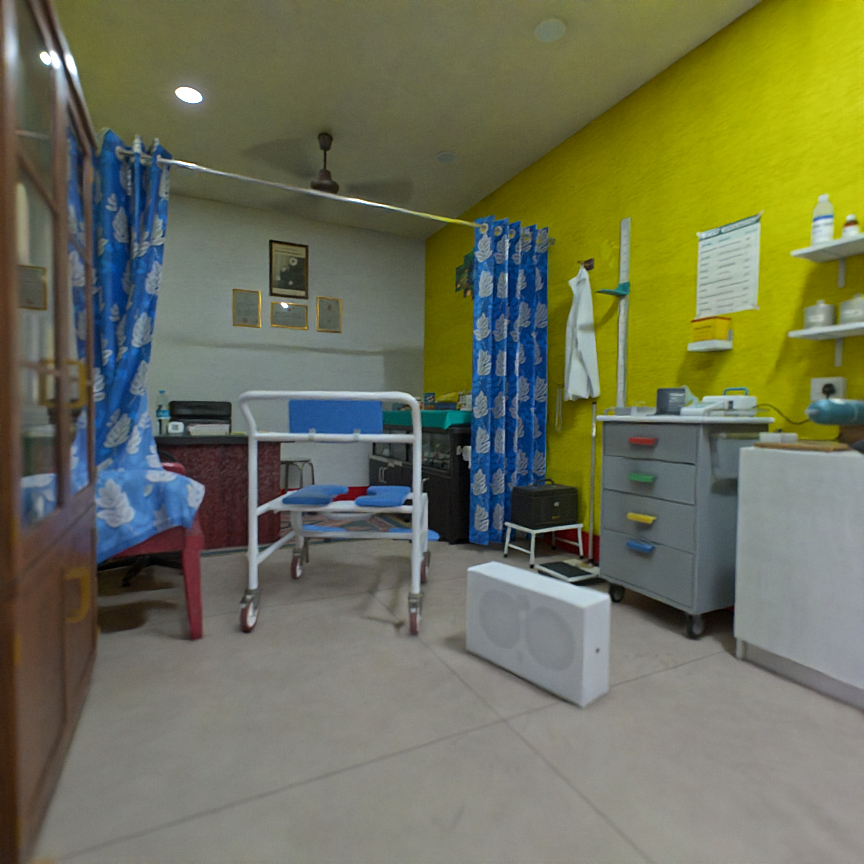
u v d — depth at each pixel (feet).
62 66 4.090
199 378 14.473
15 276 2.908
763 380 7.321
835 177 6.502
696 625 6.747
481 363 10.729
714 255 7.982
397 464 14.083
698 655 6.300
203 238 14.393
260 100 9.783
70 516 4.288
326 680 5.616
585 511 10.576
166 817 3.697
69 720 4.208
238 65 8.802
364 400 6.878
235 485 11.068
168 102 9.877
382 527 13.125
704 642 6.665
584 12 7.565
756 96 7.390
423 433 13.998
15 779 2.909
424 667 5.928
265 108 10.038
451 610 7.662
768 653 6.001
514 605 5.769
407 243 17.186
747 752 4.484
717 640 6.729
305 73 8.991
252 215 14.954
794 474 5.601
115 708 5.044
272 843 3.483
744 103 7.547
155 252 7.915
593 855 3.416
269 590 8.439
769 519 5.843
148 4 7.504
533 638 5.574
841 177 6.443
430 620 7.282
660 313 8.892
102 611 7.480
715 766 4.299
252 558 6.980
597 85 9.232
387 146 11.415
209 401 14.267
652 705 5.198
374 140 11.170
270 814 3.735
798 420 6.907
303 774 4.152
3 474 2.837
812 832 3.625
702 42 8.145
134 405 7.247
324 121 10.464
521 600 5.692
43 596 3.529
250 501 6.966
